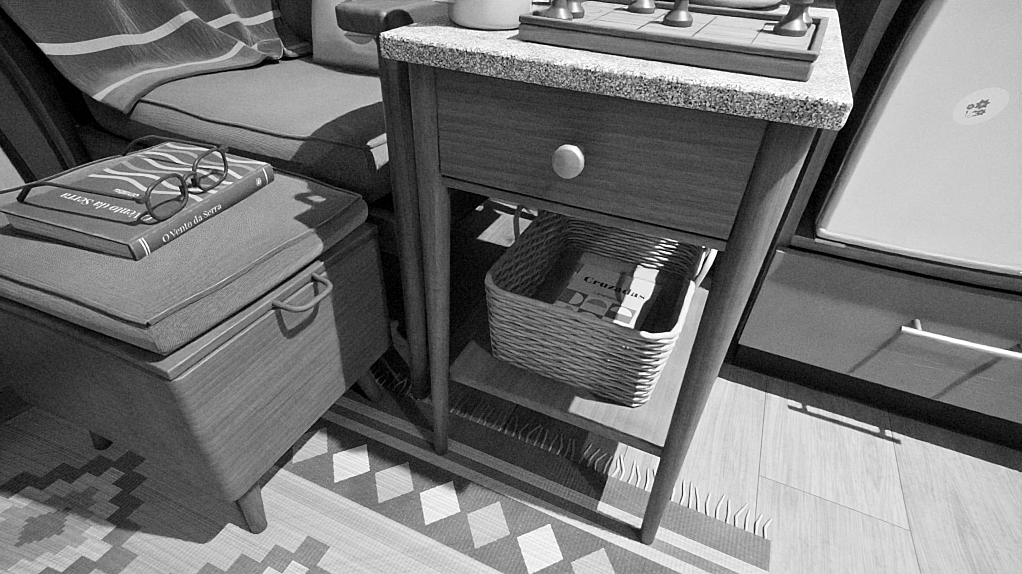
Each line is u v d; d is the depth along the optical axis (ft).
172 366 1.592
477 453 2.660
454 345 3.305
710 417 2.923
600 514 2.428
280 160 2.455
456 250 4.189
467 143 1.610
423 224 1.847
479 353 2.447
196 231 1.858
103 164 2.264
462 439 2.724
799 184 2.446
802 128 1.218
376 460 2.613
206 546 2.263
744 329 2.879
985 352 2.344
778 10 2.014
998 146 2.017
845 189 2.274
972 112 1.987
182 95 2.665
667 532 2.374
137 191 1.912
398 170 2.160
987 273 2.336
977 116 1.989
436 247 1.888
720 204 1.395
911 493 2.605
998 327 2.378
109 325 1.569
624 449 2.731
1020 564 2.396
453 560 2.243
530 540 2.320
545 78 1.346
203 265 1.714
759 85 1.186
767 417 2.939
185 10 3.067
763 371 3.223
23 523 2.352
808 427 2.895
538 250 2.722
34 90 2.883
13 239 1.794
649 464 2.666
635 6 1.617
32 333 1.837
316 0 3.138
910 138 2.089
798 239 2.562
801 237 2.551
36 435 2.690
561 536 2.340
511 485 2.526
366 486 2.501
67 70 2.725
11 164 3.366
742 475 2.639
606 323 1.985
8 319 1.843
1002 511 2.574
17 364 2.093
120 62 2.887
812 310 2.664
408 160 2.138
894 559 2.347
